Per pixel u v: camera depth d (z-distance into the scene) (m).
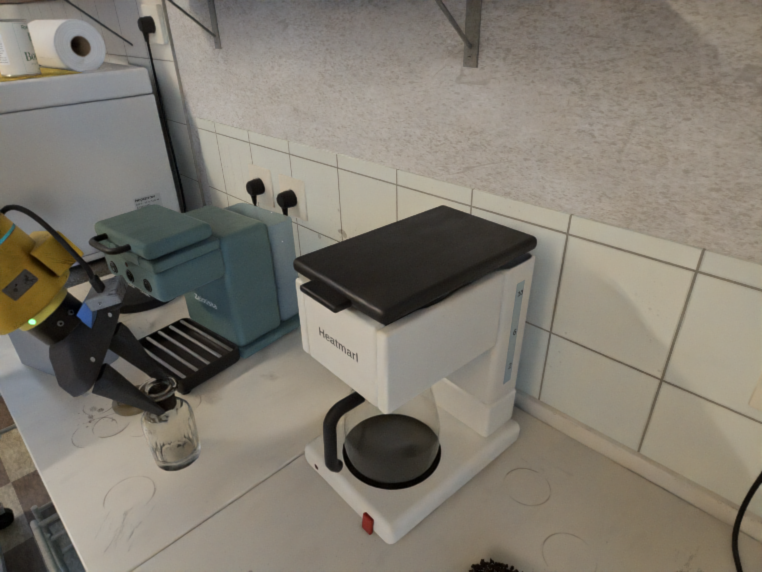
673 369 0.603
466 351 0.562
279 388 0.851
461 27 0.648
